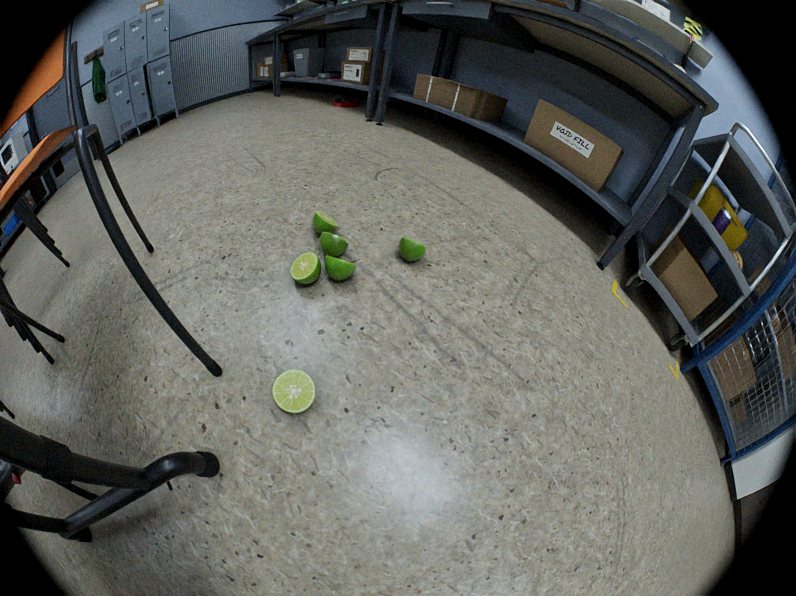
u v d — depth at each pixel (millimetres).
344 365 435
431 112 1611
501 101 960
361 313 502
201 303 457
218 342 416
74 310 348
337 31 1500
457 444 378
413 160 999
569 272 710
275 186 746
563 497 318
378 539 274
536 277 655
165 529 192
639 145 653
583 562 217
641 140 625
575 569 211
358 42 1542
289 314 477
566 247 804
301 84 2544
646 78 271
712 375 393
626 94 527
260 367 406
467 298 564
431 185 868
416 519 299
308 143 1013
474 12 473
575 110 847
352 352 451
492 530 289
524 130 1187
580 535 261
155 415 306
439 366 458
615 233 1053
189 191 709
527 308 577
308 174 812
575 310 607
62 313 324
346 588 215
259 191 721
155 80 1139
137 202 663
